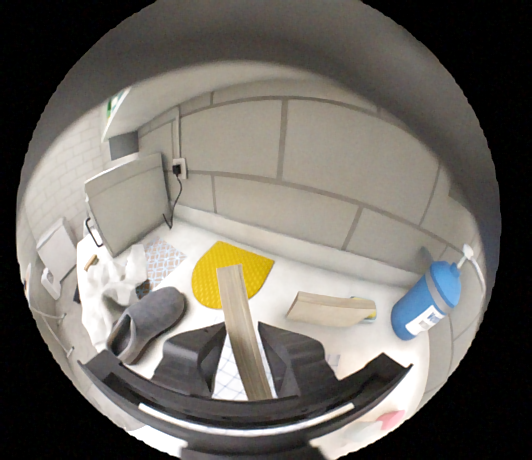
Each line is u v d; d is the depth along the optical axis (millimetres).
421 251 208
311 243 380
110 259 328
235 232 478
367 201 268
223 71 160
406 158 165
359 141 213
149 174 433
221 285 108
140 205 433
